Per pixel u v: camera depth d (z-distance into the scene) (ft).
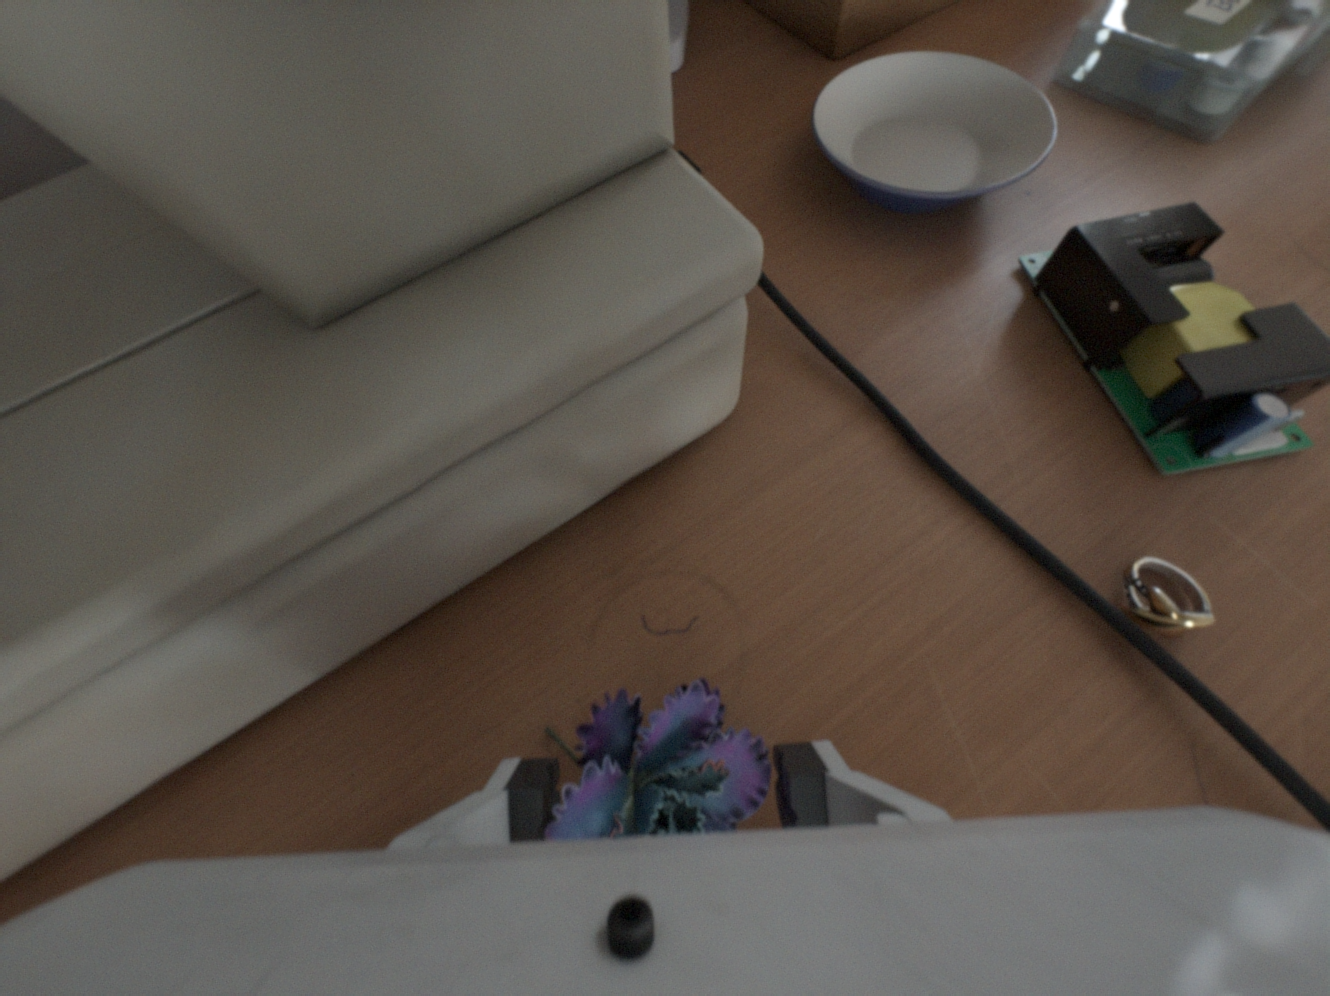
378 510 0.387
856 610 0.513
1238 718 0.414
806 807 0.350
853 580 0.527
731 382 0.523
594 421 0.436
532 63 0.330
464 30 0.299
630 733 0.390
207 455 0.349
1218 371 0.490
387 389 0.358
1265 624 0.467
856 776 0.341
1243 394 0.489
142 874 0.248
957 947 0.178
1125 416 0.566
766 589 0.533
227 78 0.260
